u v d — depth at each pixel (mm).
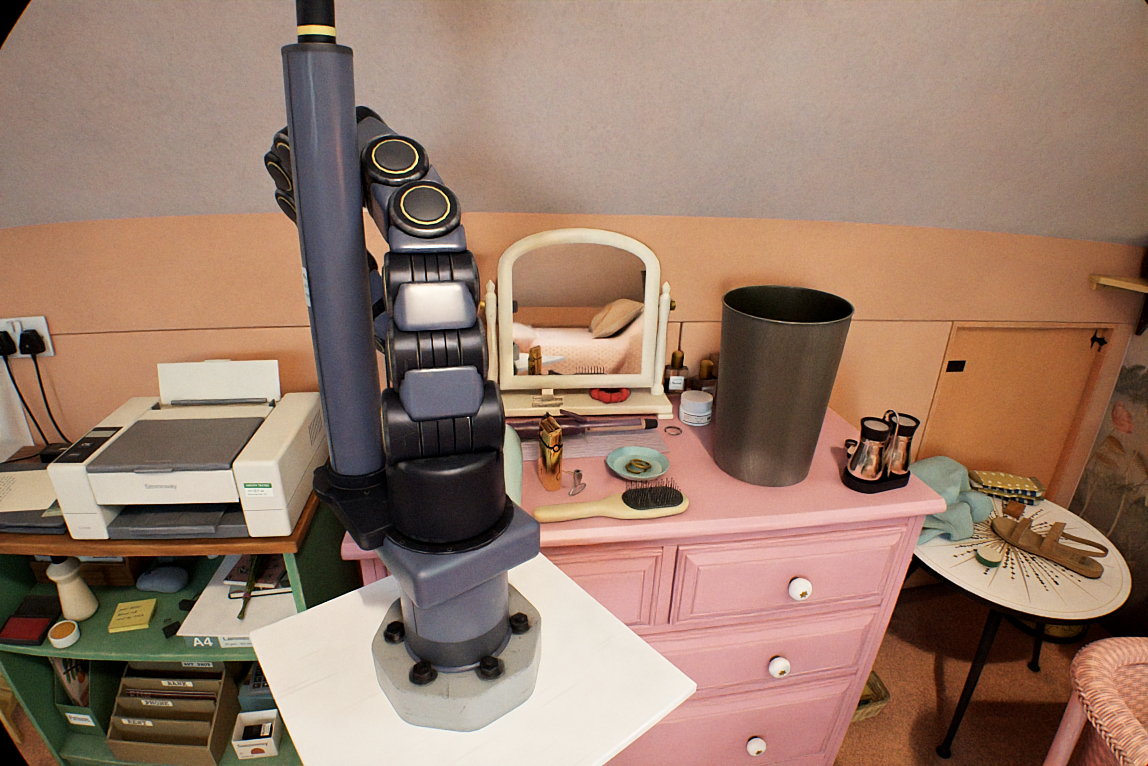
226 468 856
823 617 999
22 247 1008
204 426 961
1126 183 1155
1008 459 1689
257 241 1095
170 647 1002
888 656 1571
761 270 1289
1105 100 908
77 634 979
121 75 730
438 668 509
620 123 947
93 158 870
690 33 786
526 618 565
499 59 805
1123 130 983
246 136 886
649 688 555
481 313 1224
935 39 801
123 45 684
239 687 1320
